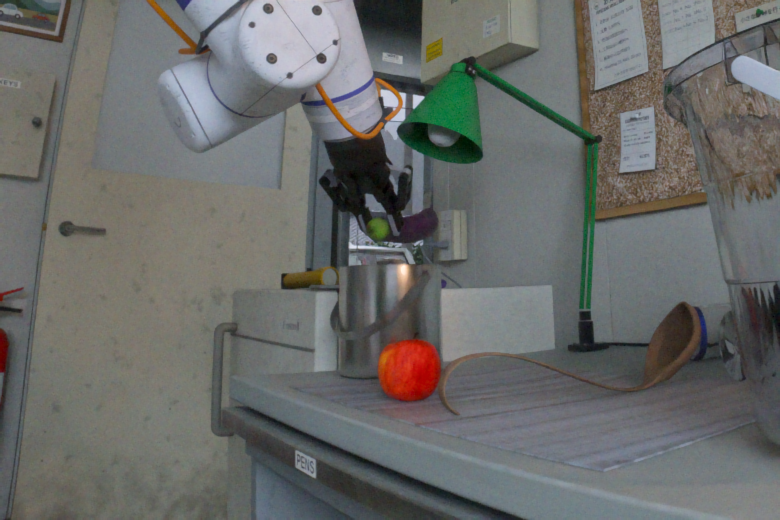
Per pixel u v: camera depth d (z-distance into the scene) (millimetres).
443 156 1179
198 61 707
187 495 1848
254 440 697
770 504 308
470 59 1196
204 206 2224
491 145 1701
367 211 928
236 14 598
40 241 1978
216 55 623
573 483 376
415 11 5611
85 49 2107
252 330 1228
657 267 1227
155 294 2014
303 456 594
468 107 1116
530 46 1613
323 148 2649
